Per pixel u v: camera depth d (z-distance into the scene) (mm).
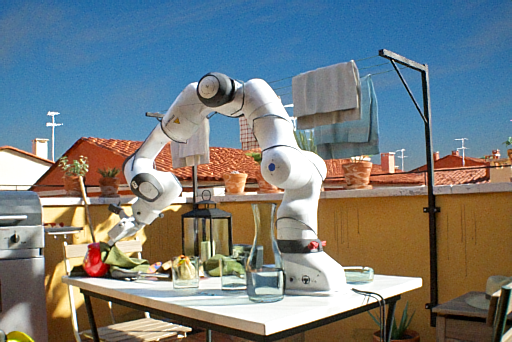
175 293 1331
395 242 2898
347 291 1268
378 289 1300
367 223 3041
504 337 881
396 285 1348
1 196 2627
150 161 1668
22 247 2625
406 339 2530
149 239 3968
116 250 1647
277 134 1346
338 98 2628
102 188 3832
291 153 1290
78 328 3483
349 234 3135
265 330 970
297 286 1293
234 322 1033
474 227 2554
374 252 3000
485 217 2512
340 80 2633
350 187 3193
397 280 1431
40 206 2733
